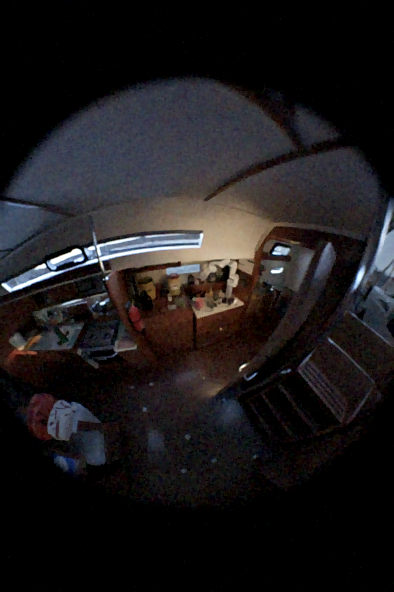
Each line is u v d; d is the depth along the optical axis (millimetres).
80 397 641
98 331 1051
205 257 996
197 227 748
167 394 1087
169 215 585
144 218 543
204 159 168
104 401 767
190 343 1699
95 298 1305
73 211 235
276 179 190
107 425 407
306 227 507
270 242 1125
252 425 644
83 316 1164
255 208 551
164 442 509
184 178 277
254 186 284
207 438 581
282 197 297
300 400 416
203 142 102
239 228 842
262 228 874
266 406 708
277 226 776
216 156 151
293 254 1529
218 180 288
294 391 511
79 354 720
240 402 957
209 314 1369
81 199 193
